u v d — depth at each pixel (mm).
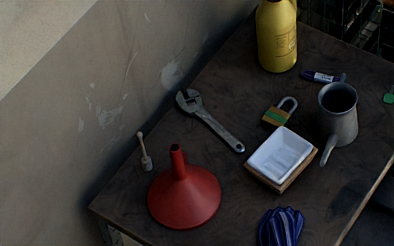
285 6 1861
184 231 1768
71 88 1655
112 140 1856
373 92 1932
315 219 1762
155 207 1781
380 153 1841
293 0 1962
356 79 1956
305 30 2048
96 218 1861
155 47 1851
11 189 1624
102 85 1740
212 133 1900
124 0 1686
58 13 1532
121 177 1852
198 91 1968
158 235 1767
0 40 1434
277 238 1707
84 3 1583
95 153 1820
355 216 1770
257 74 1984
